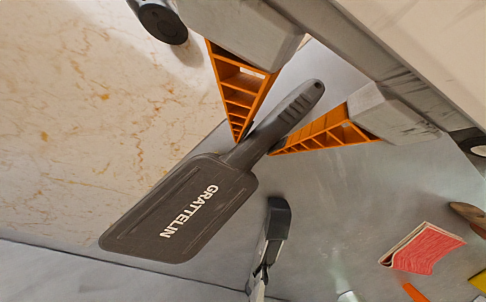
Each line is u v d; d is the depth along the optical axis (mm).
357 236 200
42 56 91
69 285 123
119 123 110
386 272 244
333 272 220
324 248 198
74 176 117
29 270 118
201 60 104
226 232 162
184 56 102
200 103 114
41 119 102
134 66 100
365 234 201
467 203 192
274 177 148
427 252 231
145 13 71
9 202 117
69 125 105
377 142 153
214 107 116
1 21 84
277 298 220
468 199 210
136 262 157
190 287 170
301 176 153
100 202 128
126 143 115
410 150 163
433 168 178
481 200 216
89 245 140
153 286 152
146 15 72
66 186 119
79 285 126
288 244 184
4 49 87
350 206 178
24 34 87
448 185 193
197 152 127
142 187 129
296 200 162
